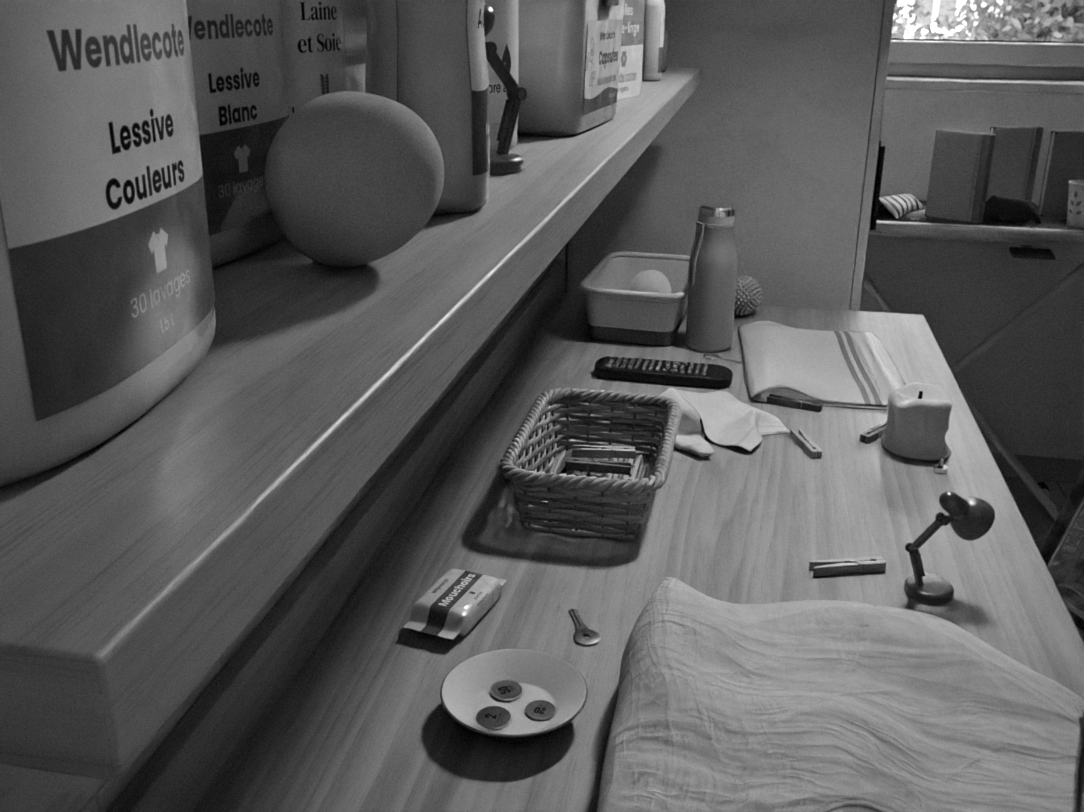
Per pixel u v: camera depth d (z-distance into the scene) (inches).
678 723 27.14
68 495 9.33
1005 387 130.46
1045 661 34.64
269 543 9.53
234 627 8.97
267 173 16.16
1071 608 65.36
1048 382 129.26
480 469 48.28
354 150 15.55
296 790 28.64
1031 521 122.69
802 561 40.67
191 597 8.20
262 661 30.91
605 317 65.56
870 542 42.16
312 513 10.46
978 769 28.54
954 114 121.10
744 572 39.84
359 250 16.32
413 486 44.28
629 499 40.80
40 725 7.33
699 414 51.79
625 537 41.89
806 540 42.26
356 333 13.91
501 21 28.68
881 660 31.18
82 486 9.51
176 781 26.45
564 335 67.63
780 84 73.55
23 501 9.21
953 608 37.62
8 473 9.25
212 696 28.58
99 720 7.21
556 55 32.81
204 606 8.42
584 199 25.73
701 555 41.03
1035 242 109.78
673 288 73.75
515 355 62.24
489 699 31.95
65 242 9.34
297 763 29.65
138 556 8.33
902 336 68.24
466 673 32.39
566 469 47.60
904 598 38.22
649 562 40.47
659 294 63.70
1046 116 119.35
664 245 78.89
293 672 33.24
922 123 122.07
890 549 41.64
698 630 30.34
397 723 31.34
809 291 78.00
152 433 10.67
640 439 49.53
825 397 56.50
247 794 28.48
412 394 13.36
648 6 56.05
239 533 8.92
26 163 8.82
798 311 73.47
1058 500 127.97
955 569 40.22
